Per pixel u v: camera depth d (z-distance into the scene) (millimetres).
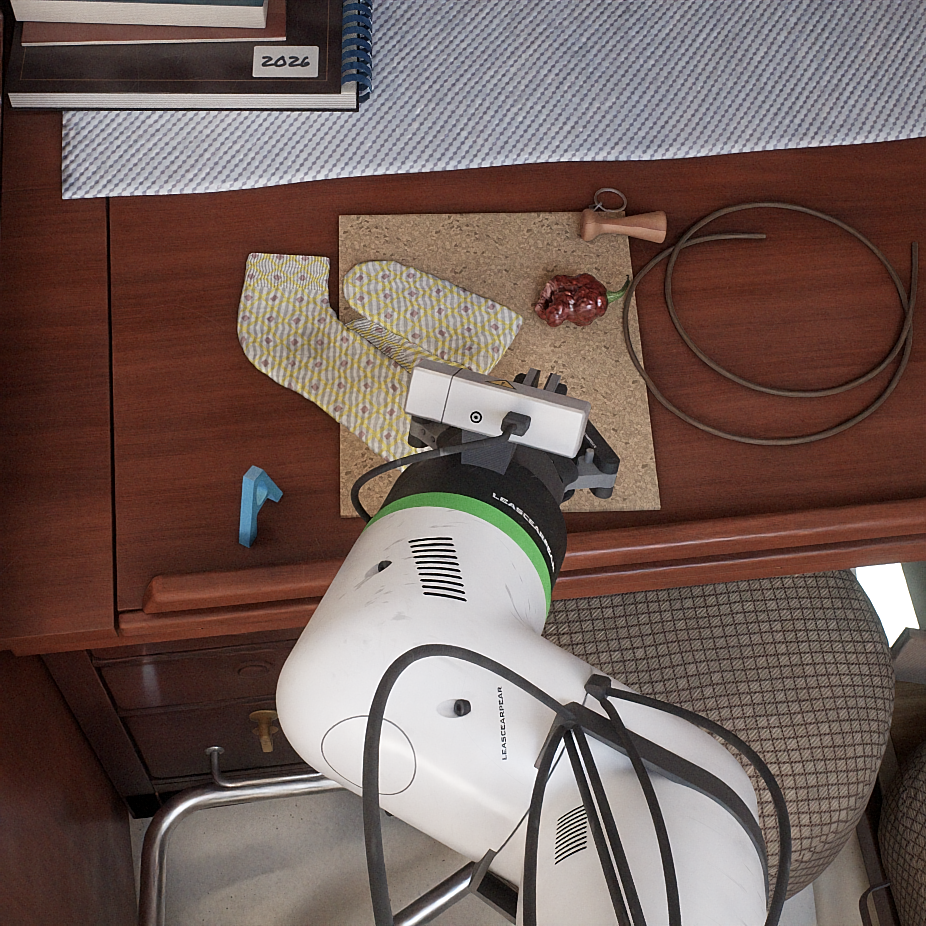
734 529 989
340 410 1040
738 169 1167
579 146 1170
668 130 1181
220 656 1149
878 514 997
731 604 1176
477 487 755
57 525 1002
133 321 1082
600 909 563
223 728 1286
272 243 1119
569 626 1163
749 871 613
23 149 1155
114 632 974
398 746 646
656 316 1098
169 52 1176
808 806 1114
